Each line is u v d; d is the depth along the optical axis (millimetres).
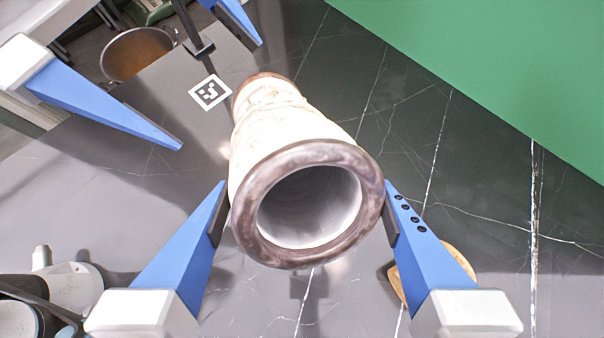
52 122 757
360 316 430
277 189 161
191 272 90
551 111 478
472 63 525
